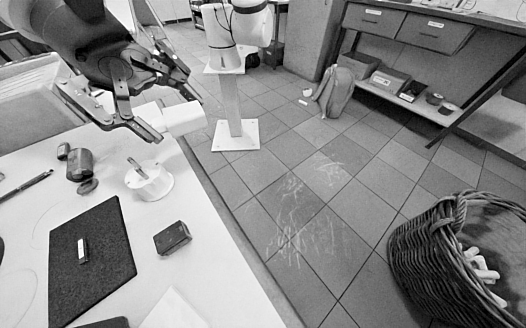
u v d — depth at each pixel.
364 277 0.752
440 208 0.580
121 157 0.289
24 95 0.311
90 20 0.140
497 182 1.113
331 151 1.293
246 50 2.083
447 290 0.506
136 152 0.297
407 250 0.693
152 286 0.169
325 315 0.662
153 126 0.196
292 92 1.907
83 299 0.153
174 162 0.283
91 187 0.243
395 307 0.675
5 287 0.158
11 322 0.140
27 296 0.155
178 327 0.145
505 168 1.203
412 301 0.676
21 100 0.312
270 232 0.886
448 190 1.069
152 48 0.208
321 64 1.919
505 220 0.607
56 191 0.240
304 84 2.051
